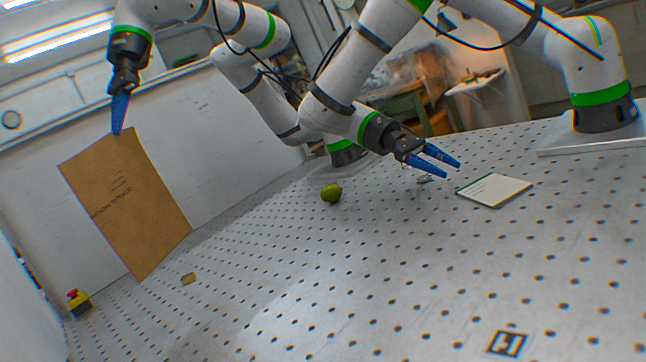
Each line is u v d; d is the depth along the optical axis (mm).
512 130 1144
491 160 1003
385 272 728
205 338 772
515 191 776
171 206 953
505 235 666
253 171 1855
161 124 1602
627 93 787
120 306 1158
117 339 936
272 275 924
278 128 1528
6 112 4268
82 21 3745
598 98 796
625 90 782
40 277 1267
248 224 1405
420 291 628
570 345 403
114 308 1163
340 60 910
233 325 777
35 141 1306
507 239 652
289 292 812
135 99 1536
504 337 461
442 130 2831
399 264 733
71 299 1258
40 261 1299
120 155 860
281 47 1257
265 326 725
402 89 2579
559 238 592
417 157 935
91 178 788
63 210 1357
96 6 3571
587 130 840
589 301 446
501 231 683
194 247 1423
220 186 1753
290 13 4783
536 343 430
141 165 903
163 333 868
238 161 1805
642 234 500
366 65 903
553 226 624
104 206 799
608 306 423
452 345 489
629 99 790
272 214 1395
